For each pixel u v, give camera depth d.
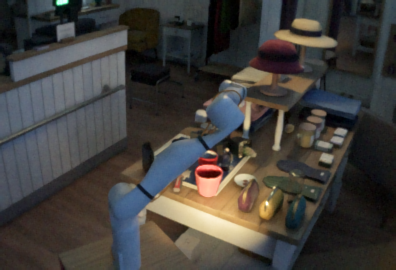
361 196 3.011
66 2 2.867
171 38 5.807
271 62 1.877
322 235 2.591
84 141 3.031
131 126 3.933
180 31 5.246
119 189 1.264
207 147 1.244
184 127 3.969
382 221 2.654
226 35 5.127
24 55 2.304
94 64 2.913
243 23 4.659
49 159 2.748
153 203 1.782
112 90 3.033
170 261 1.436
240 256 2.135
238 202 1.531
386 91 3.339
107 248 1.475
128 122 4.011
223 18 4.758
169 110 4.322
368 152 2.697
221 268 2.048
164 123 4.029
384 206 2.894
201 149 1.241
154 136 3.768
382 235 2.589
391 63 3.223
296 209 1.433
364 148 2.729
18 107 2.400
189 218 1.703
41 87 2.532
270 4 3.596
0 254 2.256
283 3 3.665
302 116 2.348
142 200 1.240
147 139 3.708
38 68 2.444
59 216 2.639
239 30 5.237
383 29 4.324
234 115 1.236
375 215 2.793
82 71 2.827
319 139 2.134
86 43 2.760
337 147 2.040
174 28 5.276
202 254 2.138
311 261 2.357
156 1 5.710
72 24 2.621
